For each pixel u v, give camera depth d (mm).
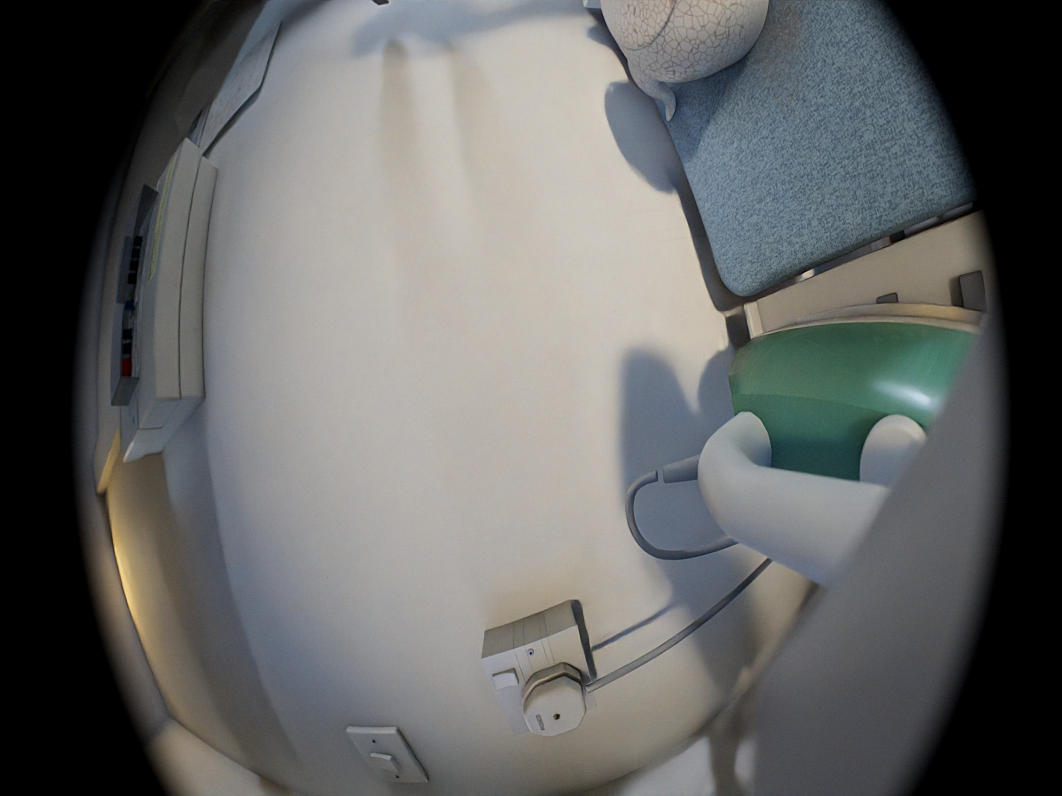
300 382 207
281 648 206
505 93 218
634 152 233
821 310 126
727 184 158
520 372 228
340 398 213
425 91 210
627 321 235
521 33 216
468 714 230
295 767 205
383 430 218
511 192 223
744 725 227
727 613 256
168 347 122
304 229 202
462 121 215
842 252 88
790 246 123
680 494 244
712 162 163
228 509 196
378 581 219
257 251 194
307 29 176
